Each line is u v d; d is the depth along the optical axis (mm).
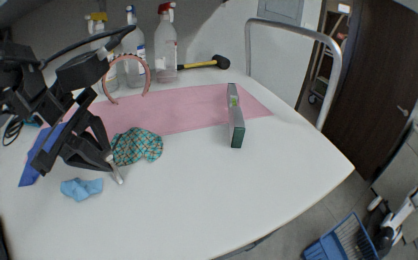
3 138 274
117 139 328
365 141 1265
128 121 392
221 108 459
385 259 508
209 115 429
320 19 804
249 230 210
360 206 1052
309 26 832
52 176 237
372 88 1070
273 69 983
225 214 230
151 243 186
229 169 298
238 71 740
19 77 101
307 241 903
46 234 147
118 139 329
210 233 206
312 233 947
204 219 222
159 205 234
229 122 392
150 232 199
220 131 382
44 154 115
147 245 183
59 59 498
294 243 907
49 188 215
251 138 369
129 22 393
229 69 753
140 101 471
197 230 208
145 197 242
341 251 756
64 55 501
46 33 389
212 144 347
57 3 333
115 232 189
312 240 902
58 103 132
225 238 200
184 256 177
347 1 1856
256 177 286
